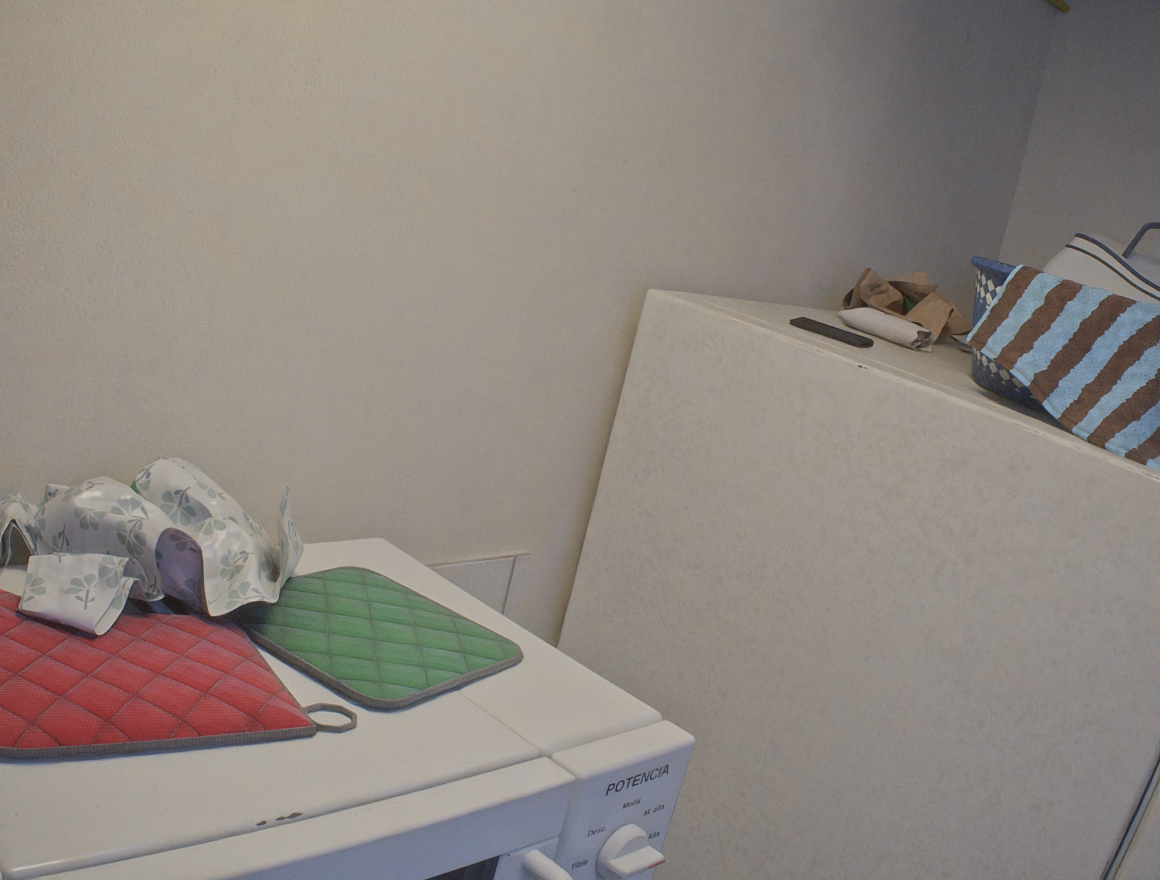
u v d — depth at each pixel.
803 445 1.046
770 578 1.070
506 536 1.182
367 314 0.972
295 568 0.846
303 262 0.911
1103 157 1.658
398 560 0.954
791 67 1.263
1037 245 1.737
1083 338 0.928
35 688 0.584
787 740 1.057
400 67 0.912
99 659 0.635
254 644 0.749
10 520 0.730
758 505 1.078
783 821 1.059
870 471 1.002
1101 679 0.863
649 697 1.162
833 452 1.026
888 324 1.230
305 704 0.693
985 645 0.931
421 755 0.672
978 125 1.608
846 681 1.017
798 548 1.050
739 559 1.092
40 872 0.475
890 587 0.990
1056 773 0.885
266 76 0.831
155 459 0.870
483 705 0.753
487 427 1.114
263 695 0.661
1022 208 1.752
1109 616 0.860
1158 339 0.920
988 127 1.632
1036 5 1.637
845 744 1.017
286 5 0.821
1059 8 1.671
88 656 0.633
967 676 0.941
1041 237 1.733
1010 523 0.917
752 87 1.227
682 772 0.783
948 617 0.953
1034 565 0.903
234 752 0.620
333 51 0.864
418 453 1.063
